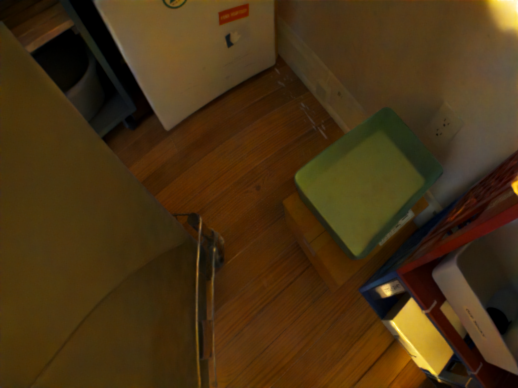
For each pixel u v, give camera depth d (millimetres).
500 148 517
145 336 259
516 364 369
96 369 156
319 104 894
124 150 624
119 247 212
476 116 516
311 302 727
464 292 398
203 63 590
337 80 794
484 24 377
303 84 896
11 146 75
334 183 550
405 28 502
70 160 132
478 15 374
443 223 504
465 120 545
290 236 753
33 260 96
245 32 623
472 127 542
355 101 793
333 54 731
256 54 727
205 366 473
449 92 531
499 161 538
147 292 277
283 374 654
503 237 497
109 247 194
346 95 797
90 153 158
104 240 185
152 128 674
